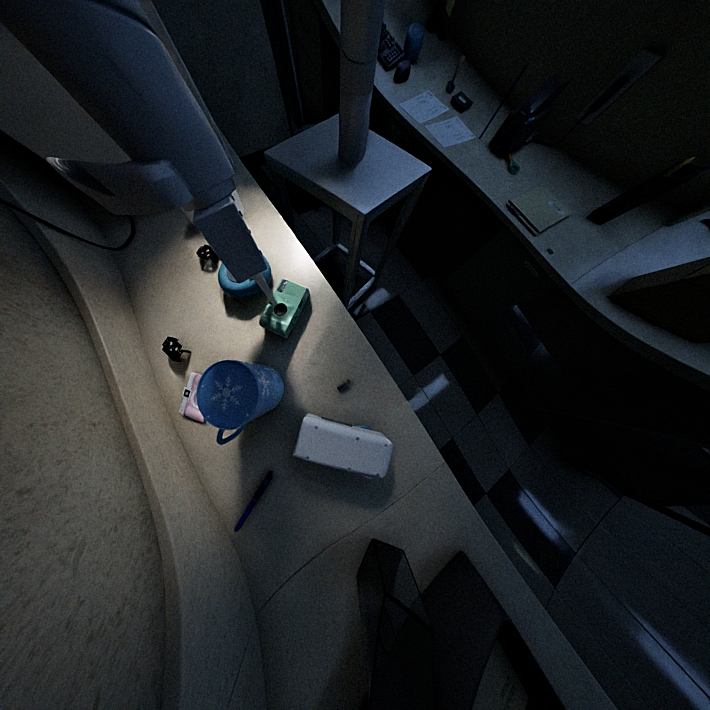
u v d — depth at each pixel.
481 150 0.804
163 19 1.019
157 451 0.241
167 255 0.371
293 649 0.242
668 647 1.028
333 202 0.474
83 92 0.094
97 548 0.179
